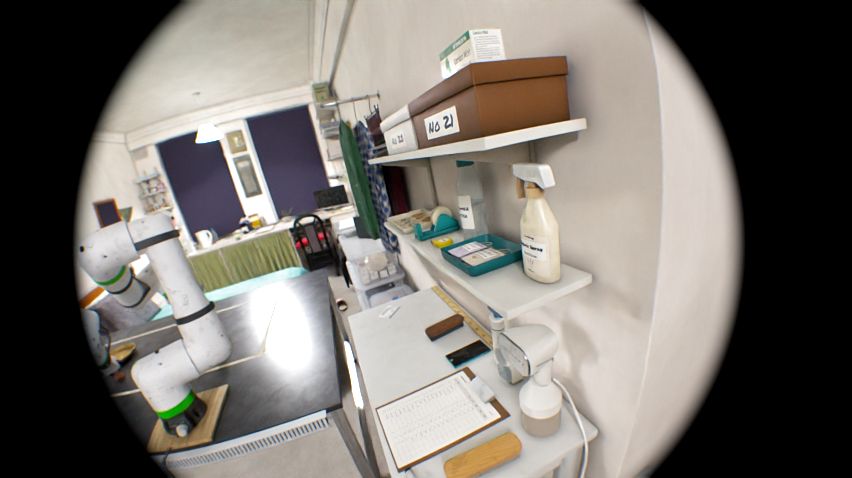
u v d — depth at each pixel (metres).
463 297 1.259
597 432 0.632
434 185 1.187
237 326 1.445
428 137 0.605
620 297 0.500
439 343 1.094
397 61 1.152
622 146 0.415
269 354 1.149
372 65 1.485
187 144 3.838
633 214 0.433
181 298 0.811
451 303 1.334
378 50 1.324
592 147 0.468
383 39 1.218
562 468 0.694
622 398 0.546
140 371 0.721
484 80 0.398
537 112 0.441
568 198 0.556
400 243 2.150
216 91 3.211
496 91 0.412
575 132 0.491
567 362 0.700
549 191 0.600
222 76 2.828
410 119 0.673
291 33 2.351
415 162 1.145
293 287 1.803
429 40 0.859
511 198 0.732
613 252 0.490
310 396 0.882
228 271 3.837
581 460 0.732
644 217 0.416
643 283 0.447
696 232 0.432
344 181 3.241
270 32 2.221
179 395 0.784
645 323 0.460
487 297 0.546
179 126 3.669
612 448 0.600
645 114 0.364
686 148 0.375
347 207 4.307
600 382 0.601
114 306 2.010
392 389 0.924
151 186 3.772
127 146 3.487
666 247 0.408
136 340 1.506
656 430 0.596
